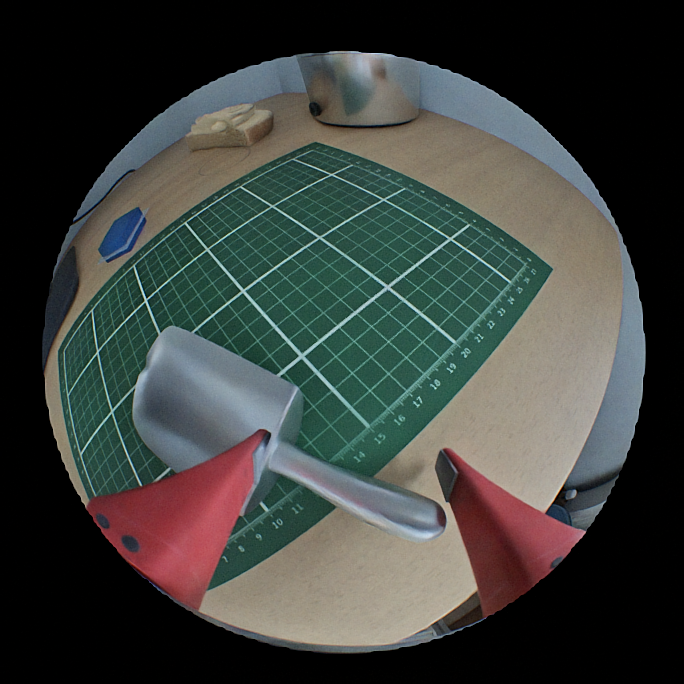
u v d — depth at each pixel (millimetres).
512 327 123
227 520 59
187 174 236
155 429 108
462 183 178
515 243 146
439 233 152
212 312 142
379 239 153
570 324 122
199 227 178
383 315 131
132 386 128
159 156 312
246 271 152
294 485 103
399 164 193
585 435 97
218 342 134
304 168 197
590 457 459
